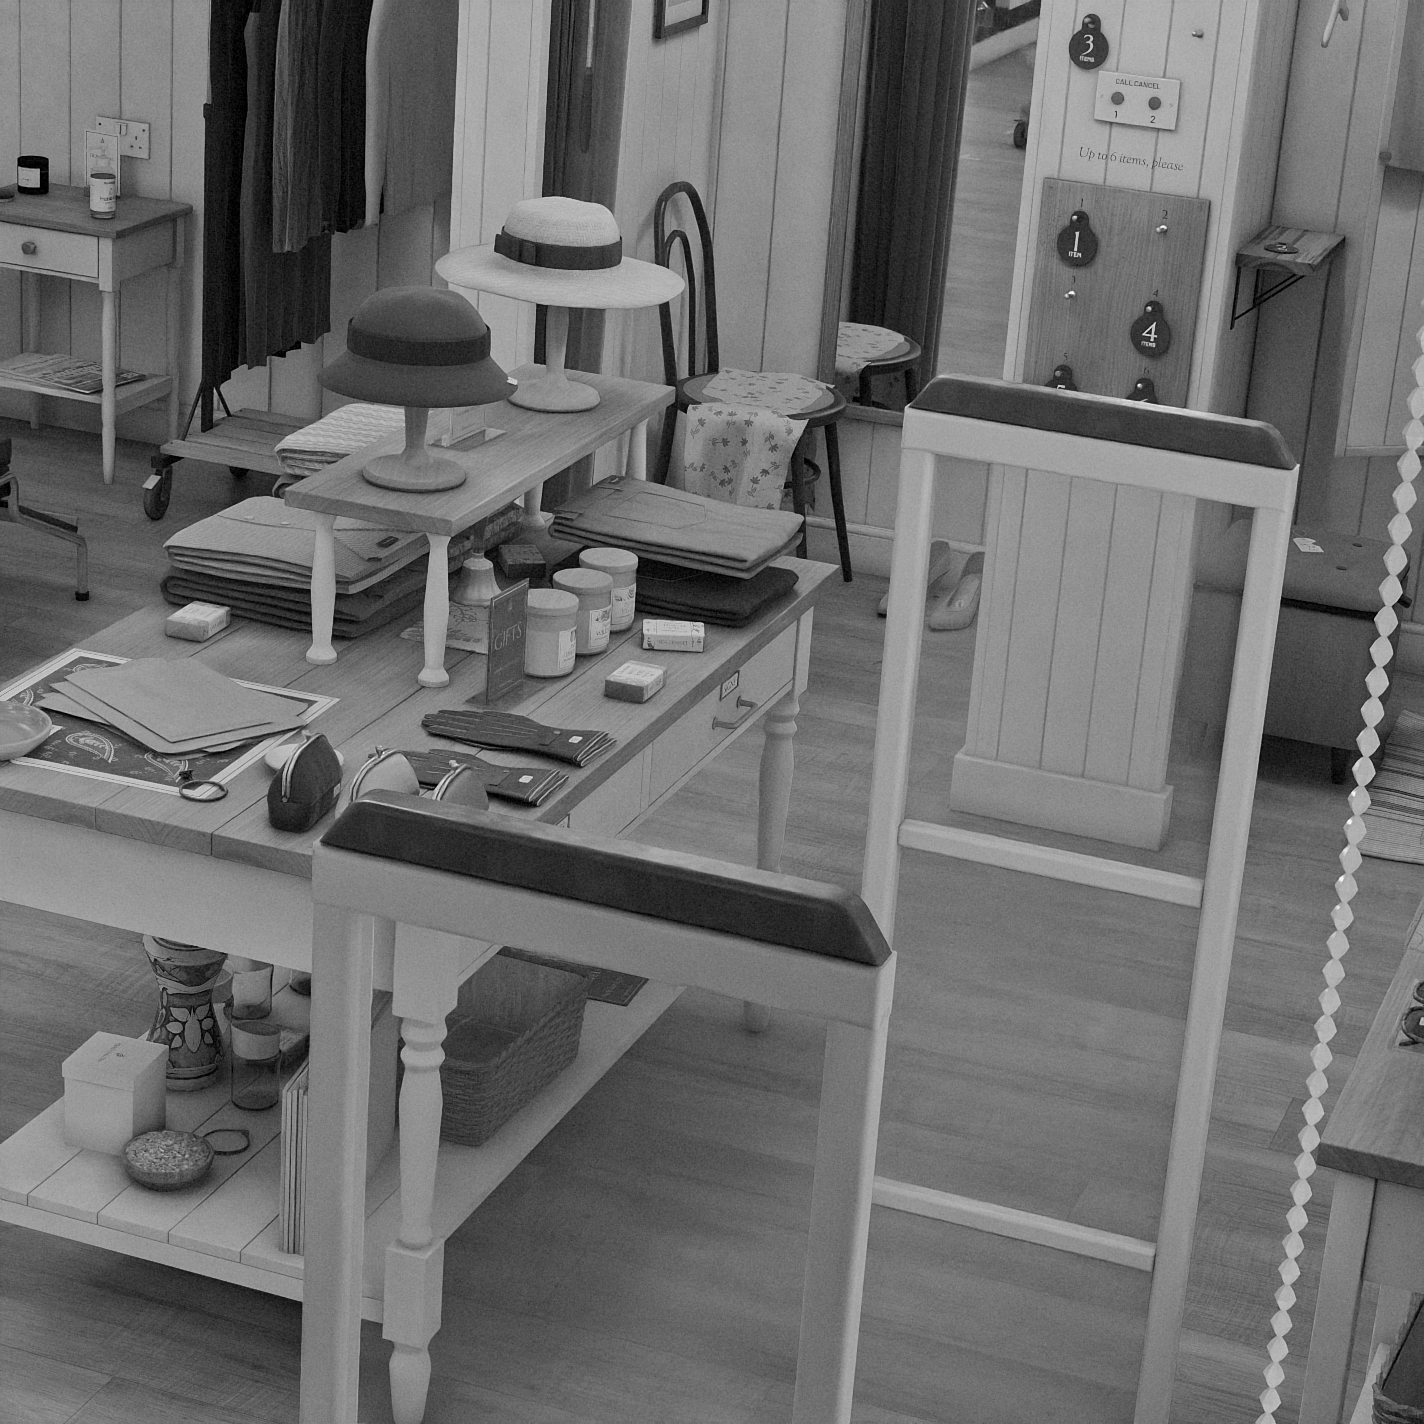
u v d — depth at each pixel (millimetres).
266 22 7163
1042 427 3033
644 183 7018
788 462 7023
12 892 4095
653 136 7016
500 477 4484
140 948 5393
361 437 4895
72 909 4070
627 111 6852
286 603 4574
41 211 7662
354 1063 2063
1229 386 6875
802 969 1915
